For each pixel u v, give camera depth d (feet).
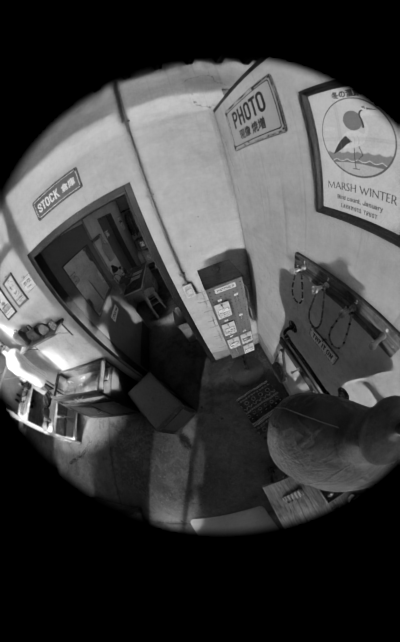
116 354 4.881
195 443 4.193
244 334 3.836
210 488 2.761
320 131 0.752
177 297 4.318
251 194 2.554
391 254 0.790
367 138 0.456
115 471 3.003
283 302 3.153
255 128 1.412
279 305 3.403
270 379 5.598
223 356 6.742
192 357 7.120
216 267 2.985
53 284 2.882
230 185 3.070
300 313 2.623
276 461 0.764
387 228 0.727
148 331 8.733
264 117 1.147
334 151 0.786
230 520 1.584
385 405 0.388
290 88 0.583
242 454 3.669
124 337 5.987
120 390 4.645
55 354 3.959
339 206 1.081
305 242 1.829
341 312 1.277
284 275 2.713
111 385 4.330
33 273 2.393
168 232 3.303
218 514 1.845
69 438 3.545
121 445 4.056
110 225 10.966
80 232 4.648
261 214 2.575
